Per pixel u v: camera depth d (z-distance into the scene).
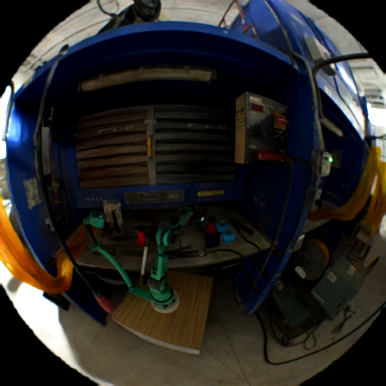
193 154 0.857
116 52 0.213
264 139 0.480
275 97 0.537
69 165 0.643
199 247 0.682
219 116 0.812
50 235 0.412
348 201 0.909
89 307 0.504
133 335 0.559
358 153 0.699
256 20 0.308
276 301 0.749
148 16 0.168
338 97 0.352
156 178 0.849
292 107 0.449
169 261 0.571
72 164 0.649
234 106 0.791
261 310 0.848
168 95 0.684
